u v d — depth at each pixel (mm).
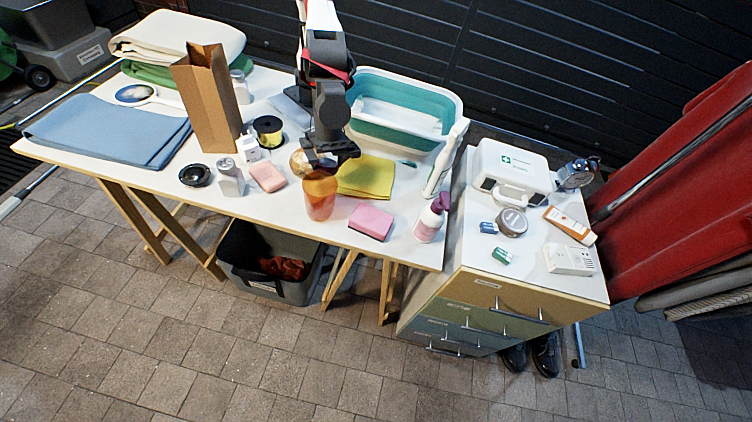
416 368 1263
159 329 1140
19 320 1040
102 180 778
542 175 820
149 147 690
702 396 1436
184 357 1105
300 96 880
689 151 632
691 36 1651
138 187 658
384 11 1923
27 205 1302
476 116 2399
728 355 1623
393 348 1293
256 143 730
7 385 923
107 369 1023
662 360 1517
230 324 1211
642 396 1378
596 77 1974
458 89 2268
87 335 1068
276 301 1307
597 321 1582
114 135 691
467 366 1309
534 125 2324
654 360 1508
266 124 789
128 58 796
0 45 1455
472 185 839
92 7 1923
